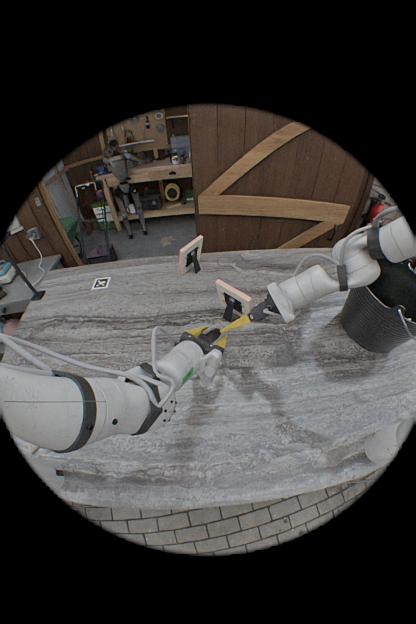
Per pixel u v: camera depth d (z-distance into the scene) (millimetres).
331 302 825
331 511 988
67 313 832
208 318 790
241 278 930
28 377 128
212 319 786
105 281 951
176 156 2387
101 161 2678
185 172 2523
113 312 824
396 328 526
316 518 977
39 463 396
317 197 1010
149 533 970
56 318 817
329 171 888
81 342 737
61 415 140
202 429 548
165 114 2258
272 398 594
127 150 2405
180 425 556
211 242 1326
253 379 632
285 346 702
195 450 516
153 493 454
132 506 434
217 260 1021
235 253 1055
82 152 2479
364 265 333
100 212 2924
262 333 739
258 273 949
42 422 128
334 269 962
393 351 670
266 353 687
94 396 173
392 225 267
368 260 330
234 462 495
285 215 1105
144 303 850
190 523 1016
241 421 558
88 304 859
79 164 2596
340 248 350
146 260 1042
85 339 745
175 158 2349
